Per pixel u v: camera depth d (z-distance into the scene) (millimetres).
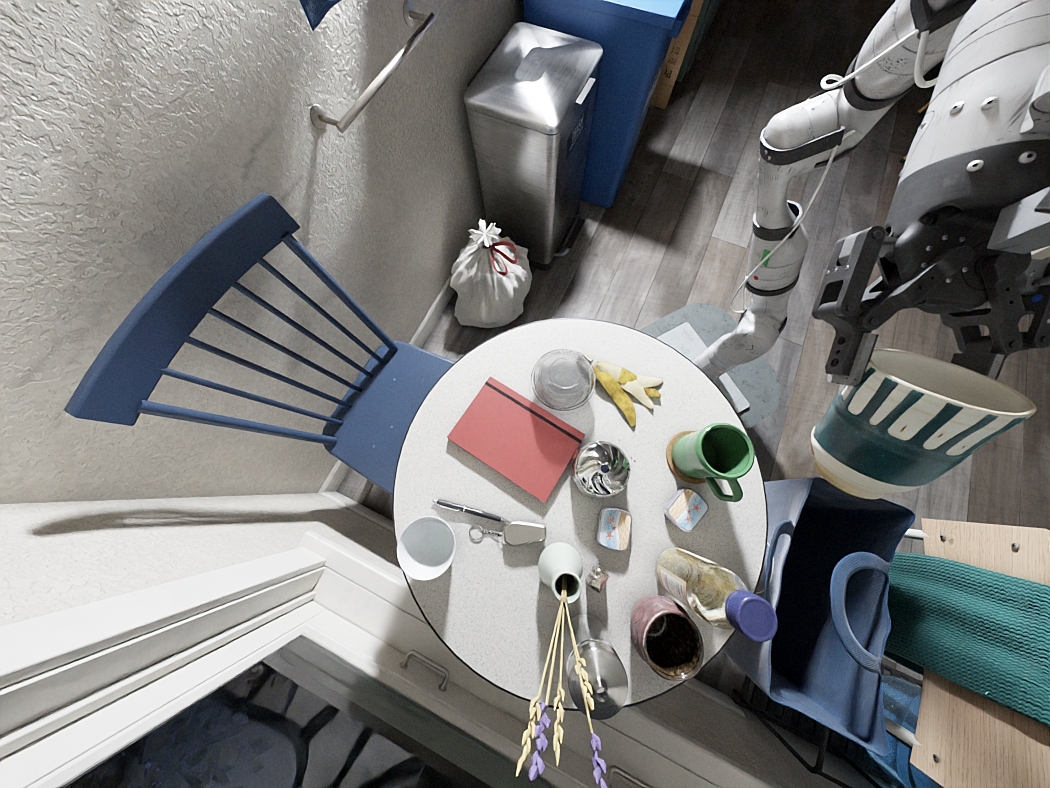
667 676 408
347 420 892
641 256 1561
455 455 577
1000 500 1239
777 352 1416
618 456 526
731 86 1874
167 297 499
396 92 819
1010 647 463
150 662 411
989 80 189
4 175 382
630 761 625
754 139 1759
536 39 1008
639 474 565
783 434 1318
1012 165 182
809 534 747
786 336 1437
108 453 578
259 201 533
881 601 517
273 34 555
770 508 667
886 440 214
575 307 1490
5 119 369
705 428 480
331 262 845
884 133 1760
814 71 1899
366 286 995
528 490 547
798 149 450
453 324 1473
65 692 333
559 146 1000
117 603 398
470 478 566
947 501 1240
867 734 484
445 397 607
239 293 671
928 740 511
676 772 619
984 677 469
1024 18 181
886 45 293
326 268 839
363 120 768
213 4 479
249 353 742
